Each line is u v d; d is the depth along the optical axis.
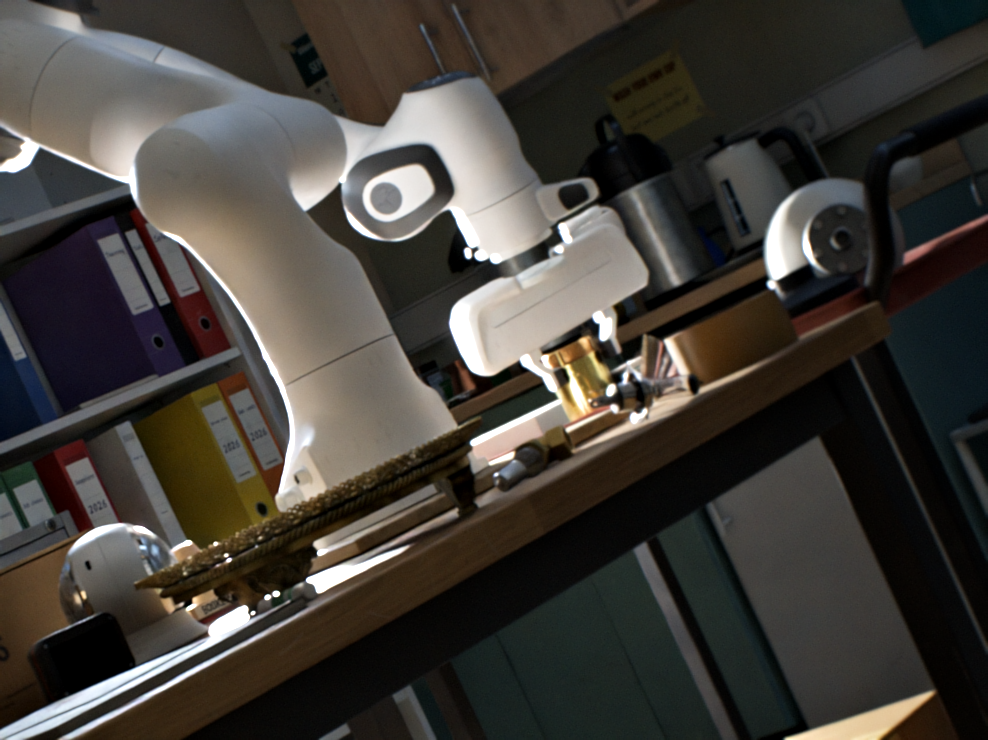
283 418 5.320
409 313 5.580
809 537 4.430
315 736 1.536
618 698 4.813
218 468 4.730
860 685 4.452
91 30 2.431
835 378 2.020
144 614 1.892
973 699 2.021
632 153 4.592
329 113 2.256
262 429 4.805
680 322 4.735
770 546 4.492
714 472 1.880
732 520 4.531
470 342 2.408
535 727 4.977
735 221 4.593
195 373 4.739
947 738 2.637
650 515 1.814
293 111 2.201
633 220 4.606
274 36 5.637
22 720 1.751
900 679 4.390
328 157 2.217
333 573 1.899
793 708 4.587
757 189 4.563
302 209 2.144
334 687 1.559
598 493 1.727
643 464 1.769
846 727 2.699
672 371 2.375
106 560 1.892
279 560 1.695
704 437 1.826
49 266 4.783
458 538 1.621
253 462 4.766
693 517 4.573
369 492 1.691
